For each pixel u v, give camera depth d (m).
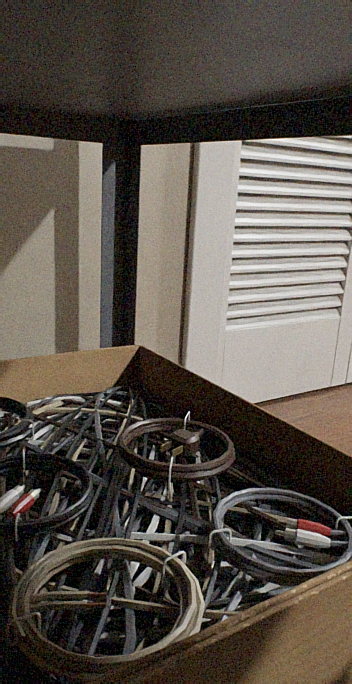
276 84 0.418
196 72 0.392
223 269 0.969
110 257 0.772
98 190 0.818
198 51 0.330
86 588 0.342
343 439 1.083
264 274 1.135
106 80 0.444
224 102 0.522
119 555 0.354
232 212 1.027
